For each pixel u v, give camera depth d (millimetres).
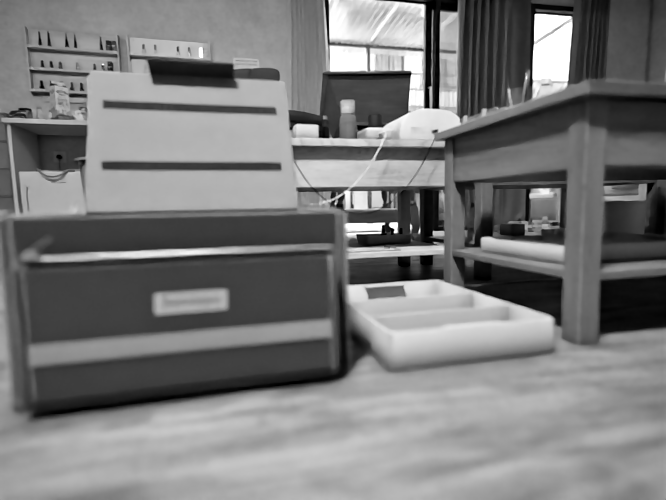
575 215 798
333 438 499
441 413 553
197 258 621
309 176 1318
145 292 574
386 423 530
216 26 3613
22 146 3108
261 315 614
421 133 1402
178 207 918
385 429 516
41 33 3316
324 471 438
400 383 647
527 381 647
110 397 578
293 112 2016
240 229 632
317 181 1325
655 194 1637
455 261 1231
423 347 699
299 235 654
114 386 576
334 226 666
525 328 742
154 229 604
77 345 560
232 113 1007
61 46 3354
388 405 577
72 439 513
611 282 1412
